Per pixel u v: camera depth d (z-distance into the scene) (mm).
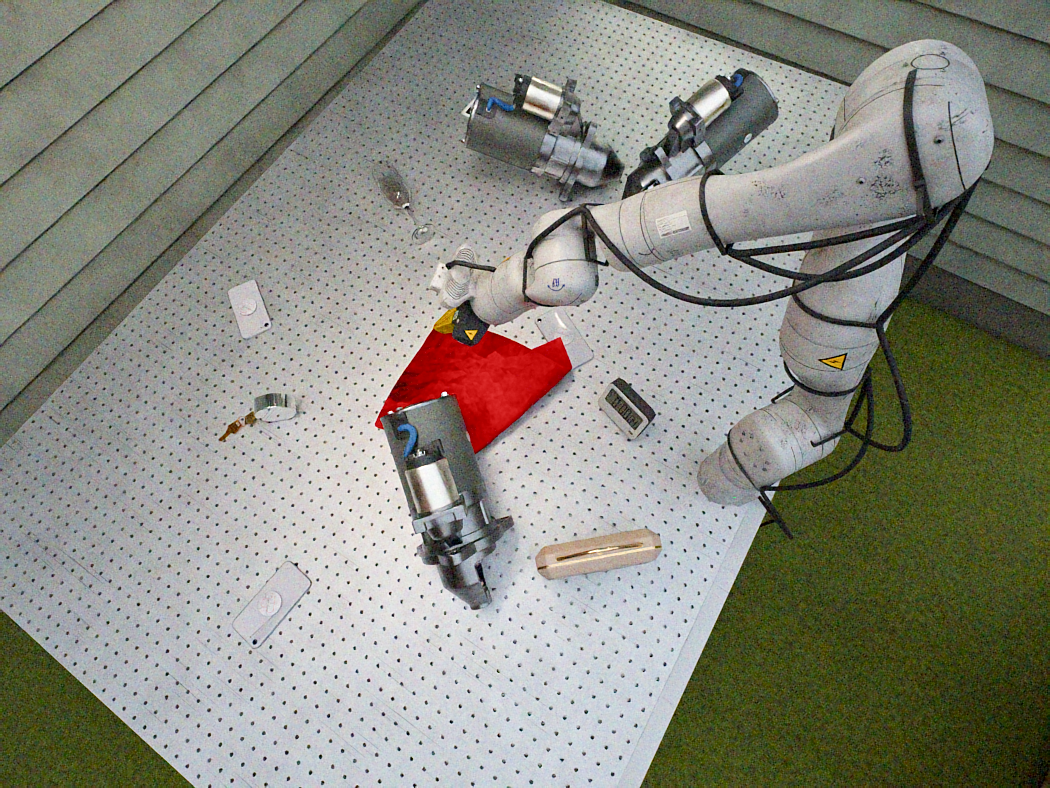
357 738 871
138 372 1136
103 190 1306
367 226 1241
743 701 1637
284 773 859
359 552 977
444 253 1203
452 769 848
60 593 979
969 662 1642
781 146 1260
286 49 1516
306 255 1221
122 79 1213
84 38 1128
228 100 1450
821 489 1851
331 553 979
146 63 1249
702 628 904
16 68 1053
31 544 1015
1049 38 1266
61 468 1067
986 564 1738
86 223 1308
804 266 523
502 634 926
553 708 871
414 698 887
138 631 948
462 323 761
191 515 1018
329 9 1566
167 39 1248
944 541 1770
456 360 982
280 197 1286
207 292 1199
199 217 1560
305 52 1565
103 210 1325
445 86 1390
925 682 1629
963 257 1841
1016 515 1787
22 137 1118
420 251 1208
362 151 1325
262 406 1013
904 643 1670
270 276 1206
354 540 985
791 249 447
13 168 1128
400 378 972
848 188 388
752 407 1035
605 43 1418
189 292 1202
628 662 889
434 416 855
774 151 1256
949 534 1777
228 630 941
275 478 1036
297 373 1115
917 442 1892
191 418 1091
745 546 948
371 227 1240
